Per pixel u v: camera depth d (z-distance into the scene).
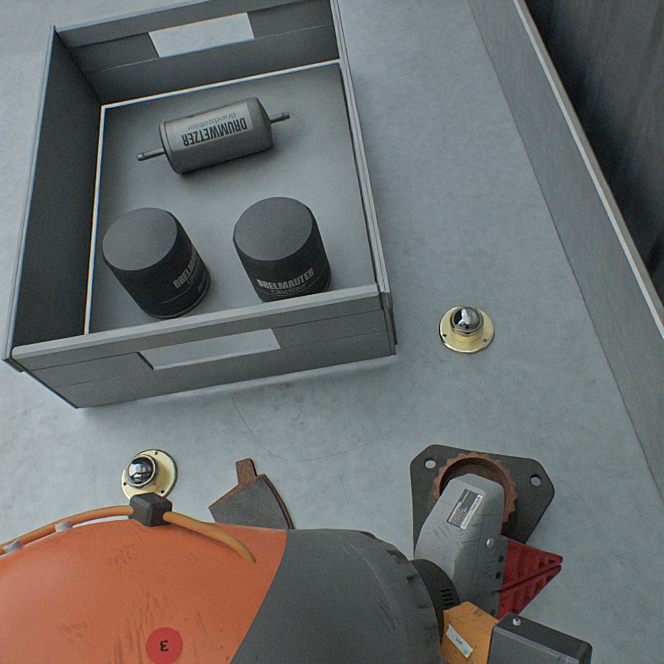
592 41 0.595
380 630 0.283
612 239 0.510
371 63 0.790
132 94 0.796
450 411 0.576
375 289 0.502
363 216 0.676
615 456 0.539
